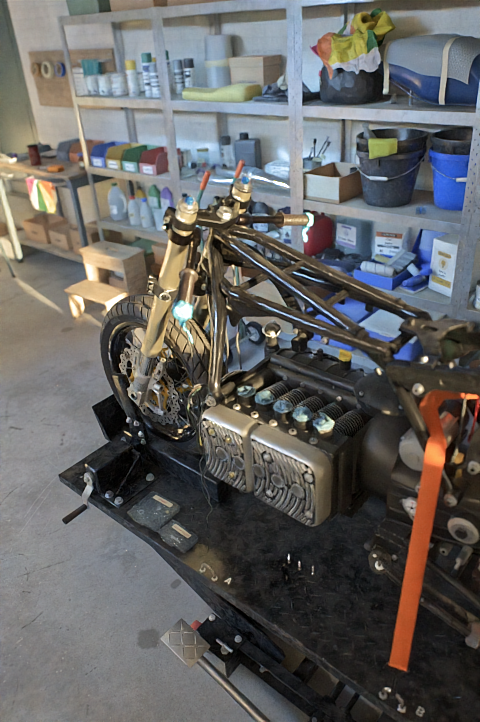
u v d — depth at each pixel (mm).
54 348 3662
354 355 3178
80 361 3497
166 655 1840
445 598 1524
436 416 1246
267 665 1682
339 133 3152
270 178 3088
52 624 1962
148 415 2034
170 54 3695
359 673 1368
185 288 1308
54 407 3089
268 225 3672
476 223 2428
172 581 2081
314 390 1558
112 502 1901
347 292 1423
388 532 1367
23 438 2871
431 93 2397
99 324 3915
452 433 1312
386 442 1338
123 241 4799
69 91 4477
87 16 3392
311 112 2710
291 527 1769
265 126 3459
